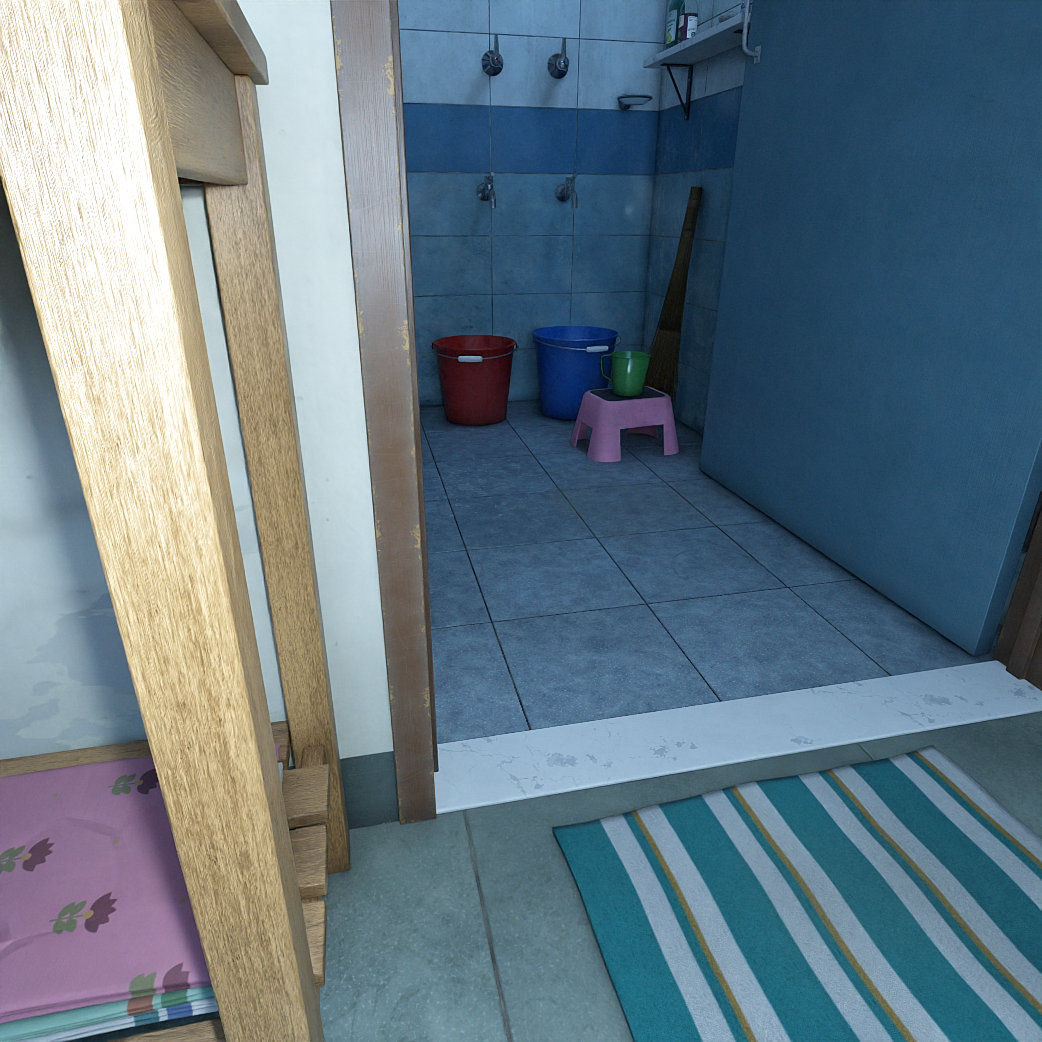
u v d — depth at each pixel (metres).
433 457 2.128
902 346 1.252
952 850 0.819
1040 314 1.004
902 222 1.225
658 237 2.534
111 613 0.682
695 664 1.162
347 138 0.562
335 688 0.770
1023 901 0.758
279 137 0.559
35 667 0.686
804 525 1.570
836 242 1.386
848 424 1.403
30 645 0.677
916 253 1.202
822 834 0.839
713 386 1.889
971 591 1.162
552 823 0.861
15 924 0.483
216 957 0.346
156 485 0.251
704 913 0.745
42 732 0.715
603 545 1.572
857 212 1.324
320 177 0.576
